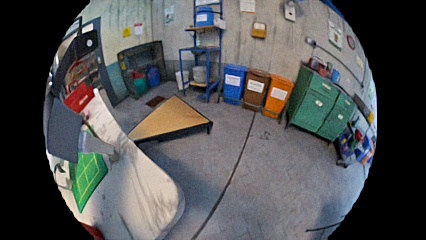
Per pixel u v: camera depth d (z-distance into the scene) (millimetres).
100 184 82
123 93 1744
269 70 1270
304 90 810
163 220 76
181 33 1486
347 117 470
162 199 98
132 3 716
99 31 557
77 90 224
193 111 1135
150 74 1934
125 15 825
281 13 629
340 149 599
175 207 93
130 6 743
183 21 1301
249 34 1079
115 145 151
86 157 104
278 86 1065
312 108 822
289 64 1048
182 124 984
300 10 411
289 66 1065
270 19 781
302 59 886
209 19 987
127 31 1136
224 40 1302
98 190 71
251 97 1363
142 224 62
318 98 714
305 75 796
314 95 737
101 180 88
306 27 548
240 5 811
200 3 934
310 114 872
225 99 1606
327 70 529
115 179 101
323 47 547
